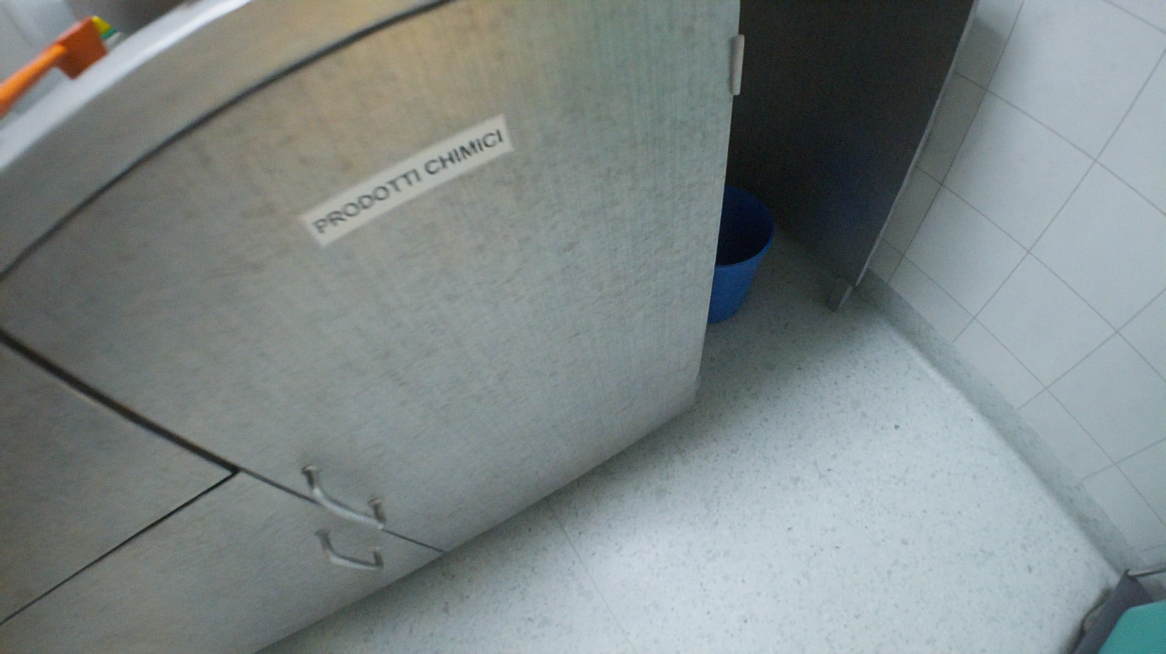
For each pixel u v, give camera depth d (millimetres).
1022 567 684
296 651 777
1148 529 528
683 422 965
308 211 244
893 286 951
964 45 538
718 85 337
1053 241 562
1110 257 481
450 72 232
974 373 832
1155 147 358
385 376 380
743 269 895
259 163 209
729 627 739
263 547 461
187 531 369
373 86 215
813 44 719
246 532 424
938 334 885
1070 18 378
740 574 787
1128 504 562
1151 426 491
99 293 194
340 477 447
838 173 845
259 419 332
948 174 691
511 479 675
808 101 810
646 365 632
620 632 760
